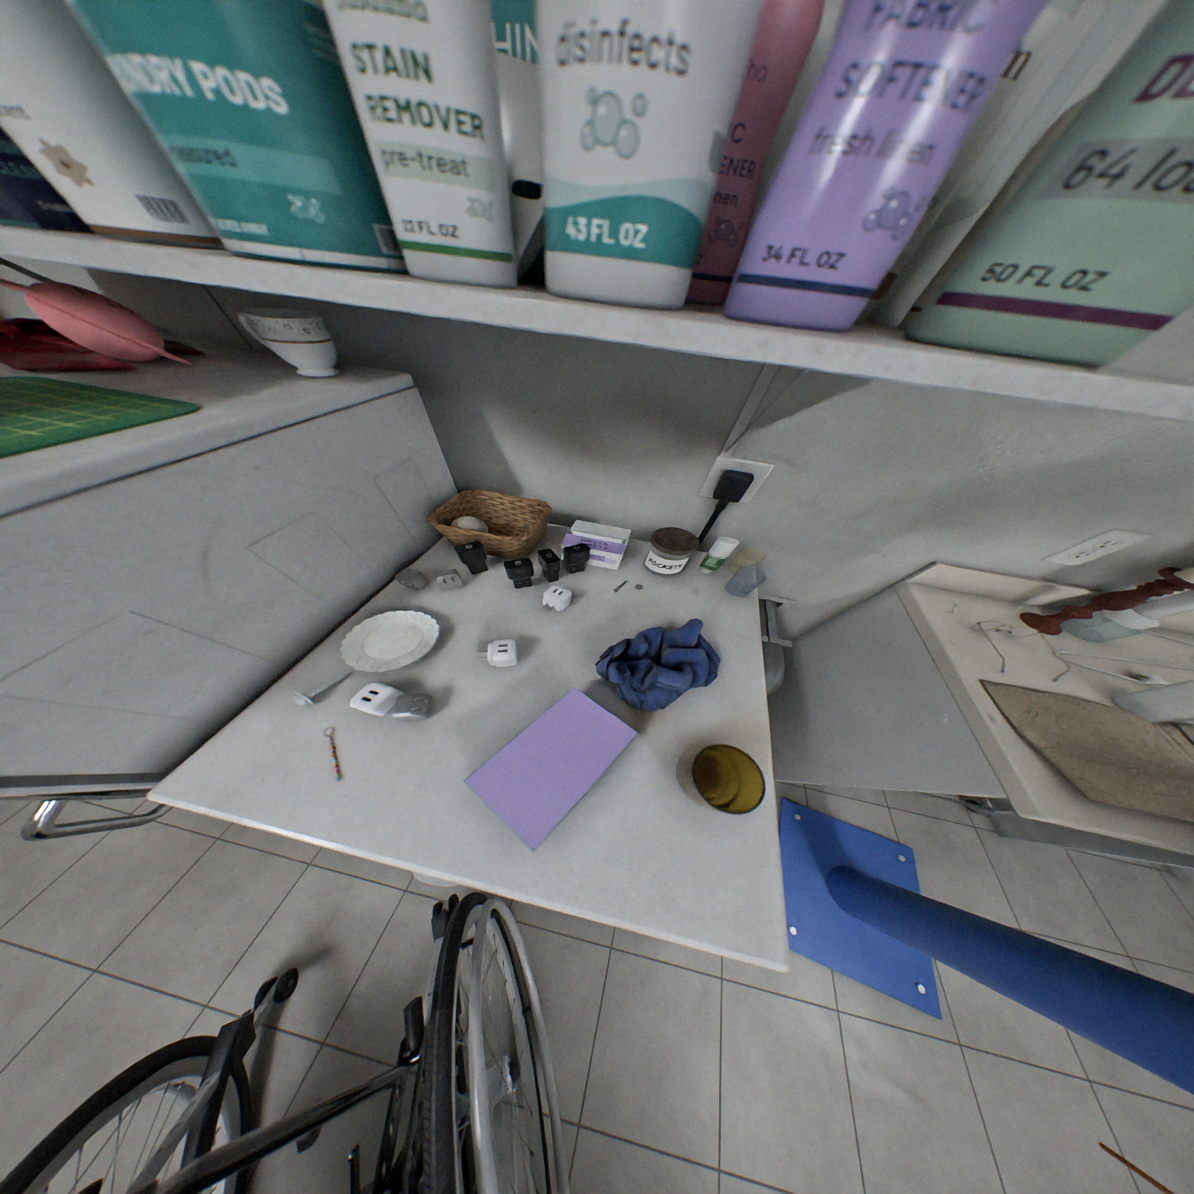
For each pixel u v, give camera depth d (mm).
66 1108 646
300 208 220
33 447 251
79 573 265
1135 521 580
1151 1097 771
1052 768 504
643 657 460
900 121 158
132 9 161
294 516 410
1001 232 193
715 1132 689
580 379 566
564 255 220
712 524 763
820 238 192
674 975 840
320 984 780
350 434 444
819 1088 739
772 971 860
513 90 275
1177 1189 690
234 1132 621
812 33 235
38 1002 728
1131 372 223
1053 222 178
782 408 539
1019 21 139
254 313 398
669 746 417
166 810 469
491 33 174
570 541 622
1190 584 550
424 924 864
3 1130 625
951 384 203
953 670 633
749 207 307
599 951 858
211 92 181
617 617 565
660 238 206
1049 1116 740
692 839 349
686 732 432
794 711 1068
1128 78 150
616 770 391
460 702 433
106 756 317
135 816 439
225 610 372
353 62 173
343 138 208
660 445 643
